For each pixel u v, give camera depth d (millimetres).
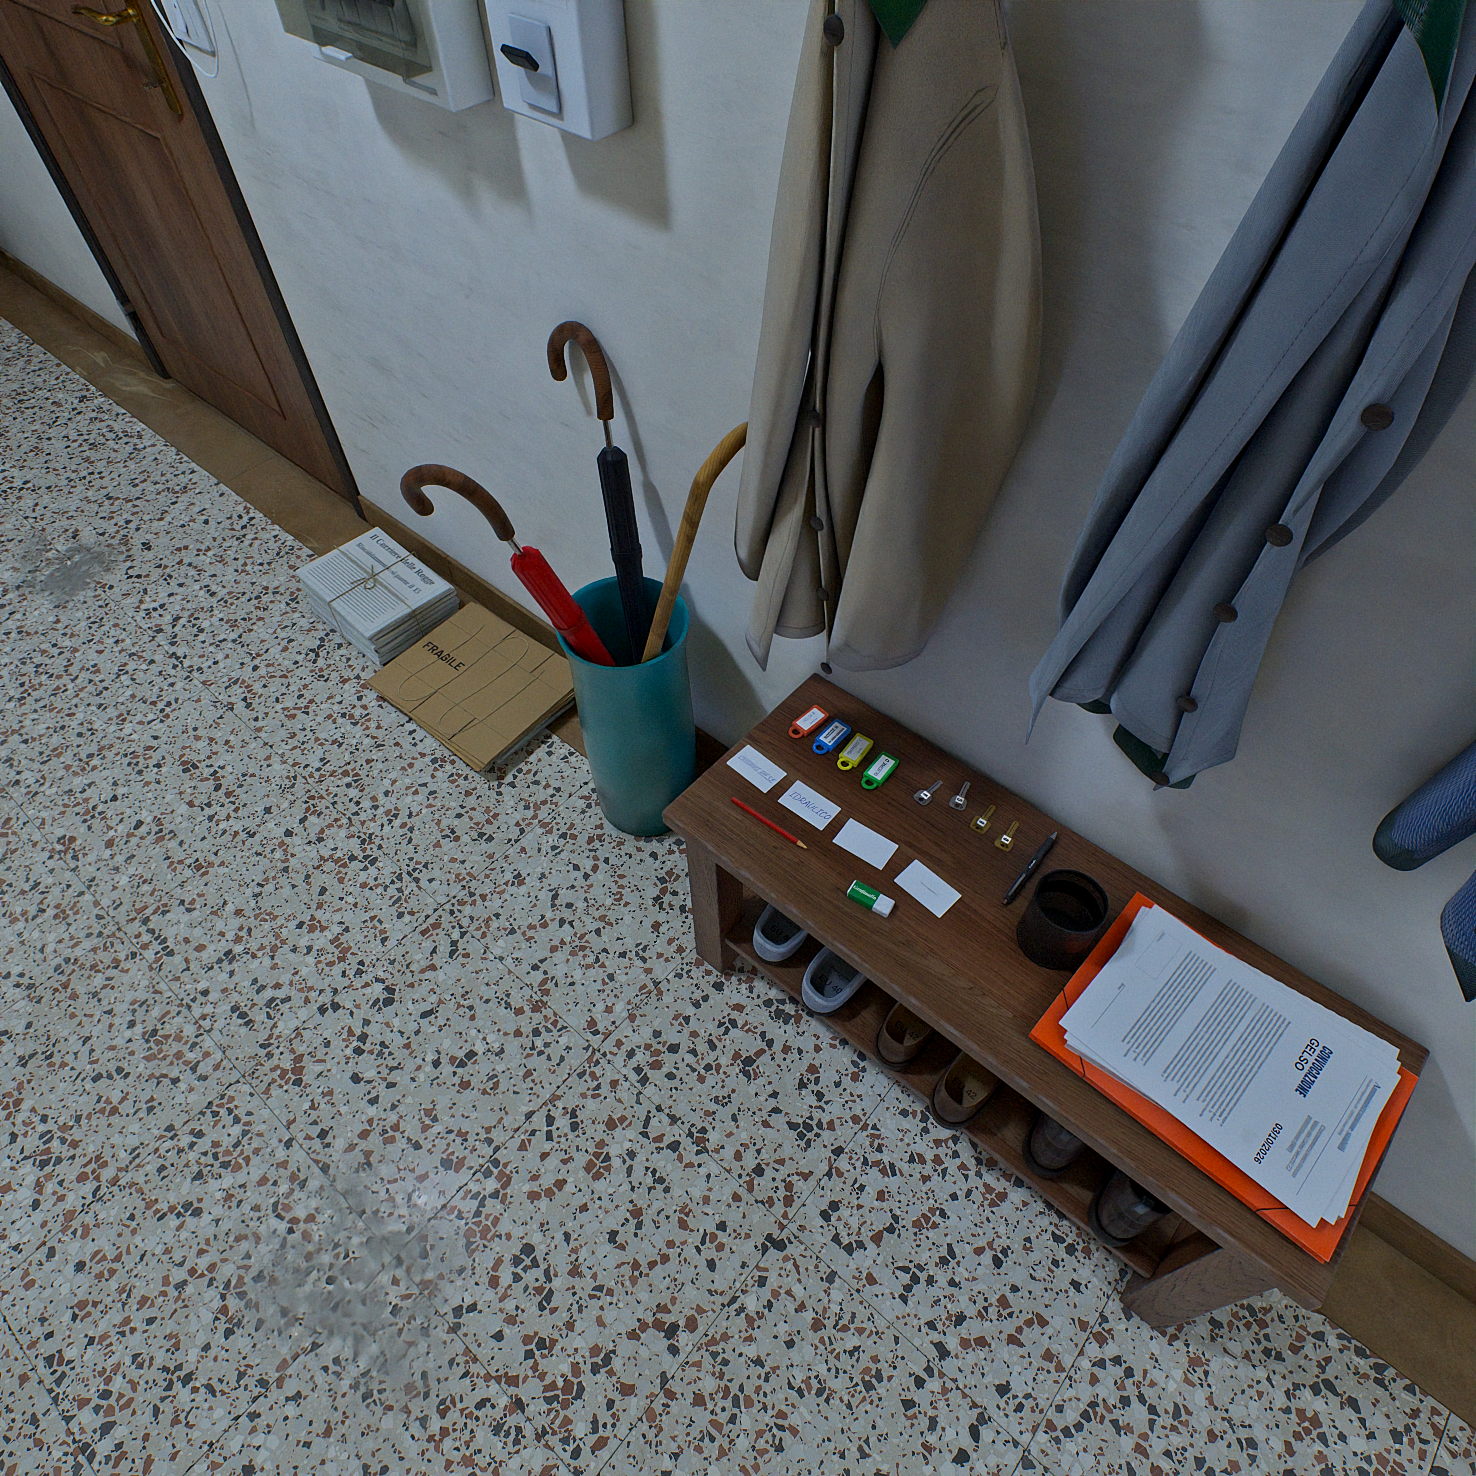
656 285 1190
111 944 1676
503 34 1018
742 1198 1417
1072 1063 1059
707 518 1419
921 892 1222
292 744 1947
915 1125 1479
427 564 2269
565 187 1191
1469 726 845
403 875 1757
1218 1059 1047
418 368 1732
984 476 964
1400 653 847
